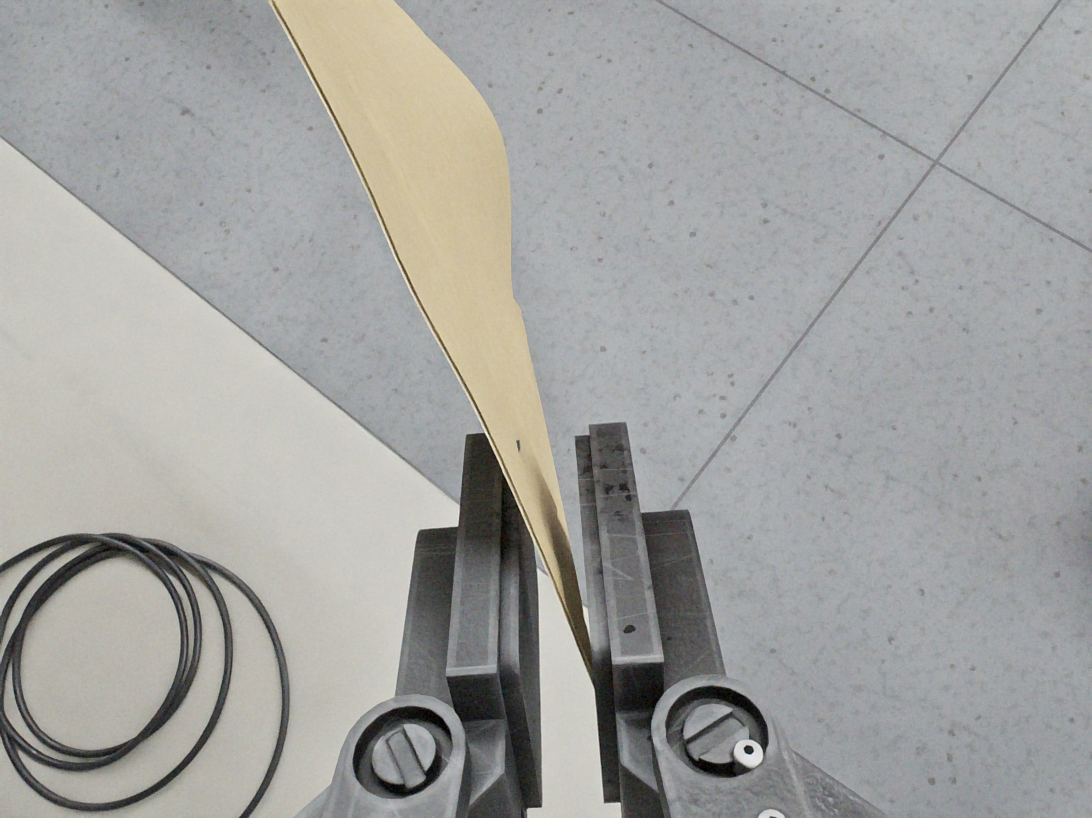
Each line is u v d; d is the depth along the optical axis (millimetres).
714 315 1451
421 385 1472
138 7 1733
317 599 512
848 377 1401
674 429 1409
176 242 1590
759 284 1456
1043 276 1411
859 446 1372
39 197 602
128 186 1631
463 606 91
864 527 1340
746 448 1389
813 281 1448
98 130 1669
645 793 83
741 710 83
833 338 1420
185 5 1723
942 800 1235
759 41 1573
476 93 258
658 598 99
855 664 1292
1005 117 1487
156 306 572
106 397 559
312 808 83
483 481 106
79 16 1742
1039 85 1495
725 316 1448
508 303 164
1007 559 1307
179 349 562
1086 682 1255
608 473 105
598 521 99
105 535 529
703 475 1385
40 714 512
